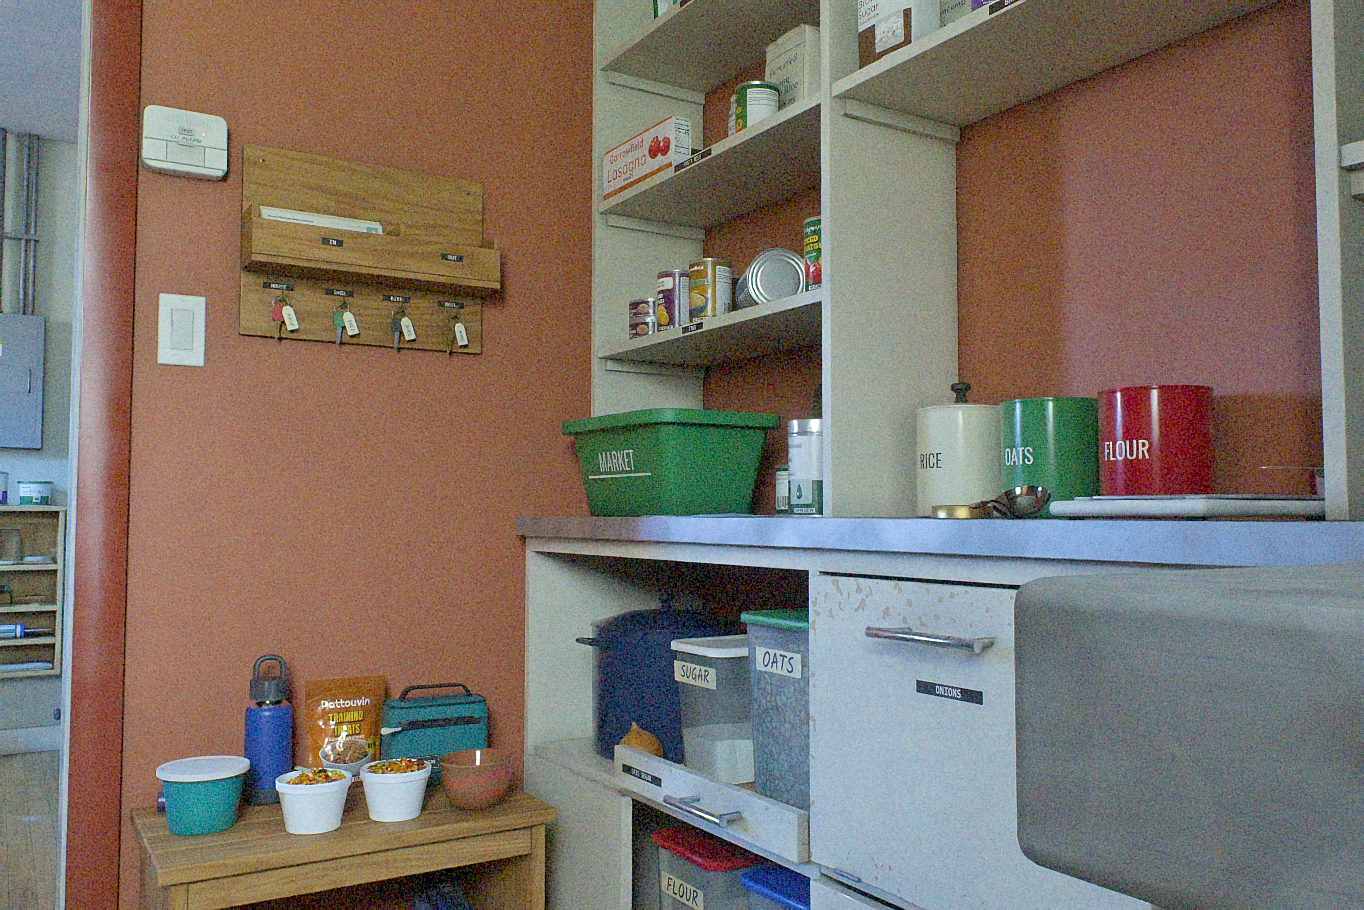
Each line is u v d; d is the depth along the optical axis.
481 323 2.040
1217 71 1.292
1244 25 1.265
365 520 1.909
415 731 1.800
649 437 1.756
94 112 1.698
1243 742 0.093
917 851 1.119
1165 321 1.340
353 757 1.801
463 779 1.646
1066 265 1.468
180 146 1.743
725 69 2.112
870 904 1.184
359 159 1.931
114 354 1.698
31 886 2.657
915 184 1.594
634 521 1.630
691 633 1.821
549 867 1.890
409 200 1.962
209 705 1.763
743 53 2.039
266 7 1.858
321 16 1.906
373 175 1.929
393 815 1.612
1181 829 0.098
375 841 1.539
